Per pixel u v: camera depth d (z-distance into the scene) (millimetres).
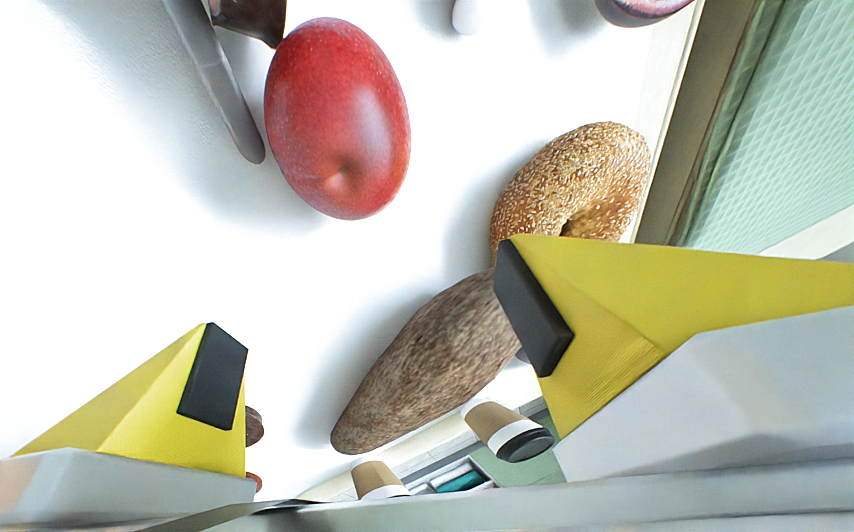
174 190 127
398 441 362
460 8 107
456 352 175
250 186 134
